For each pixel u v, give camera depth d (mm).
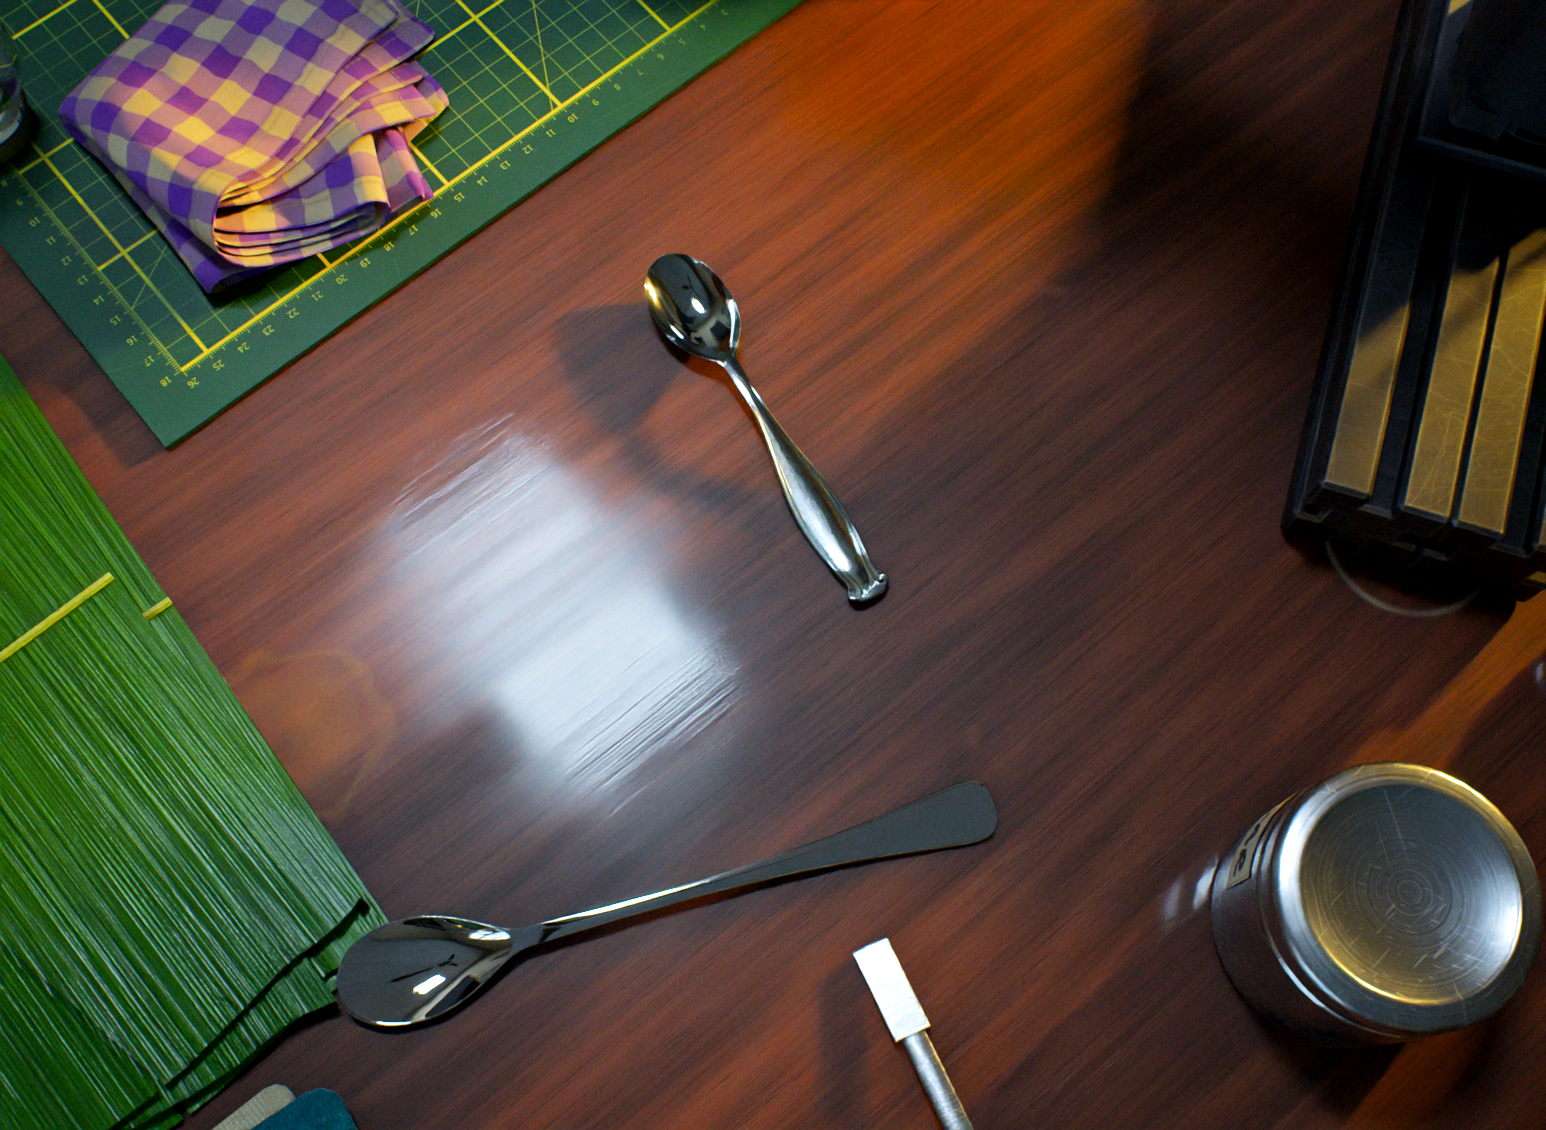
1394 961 426
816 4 603
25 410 543
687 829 497
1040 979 482
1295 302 561
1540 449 506
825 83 591
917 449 541
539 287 561
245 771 493
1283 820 441
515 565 526
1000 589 525
